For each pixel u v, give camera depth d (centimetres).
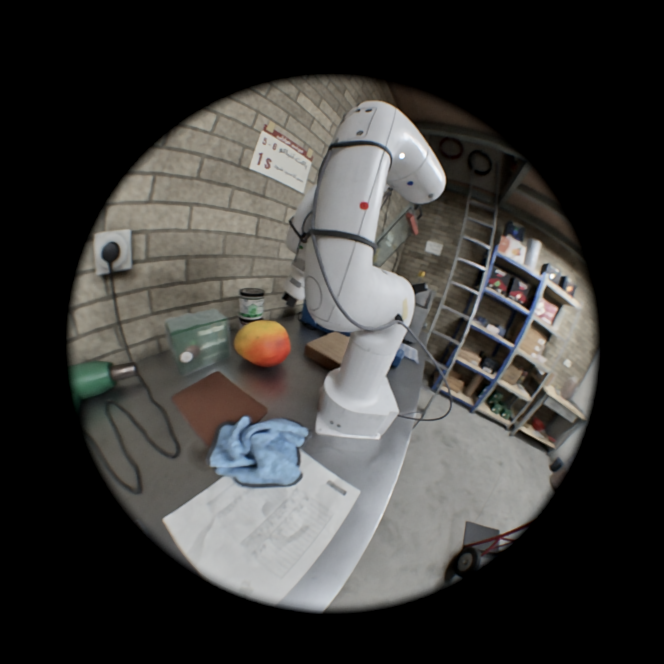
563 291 72.7
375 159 8.2
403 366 58.3
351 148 8.2
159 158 10.5
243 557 8.2
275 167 34.2
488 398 171.6
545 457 86.7
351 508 17.3
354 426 27.4
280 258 56.9
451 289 180.2
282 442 24.5
